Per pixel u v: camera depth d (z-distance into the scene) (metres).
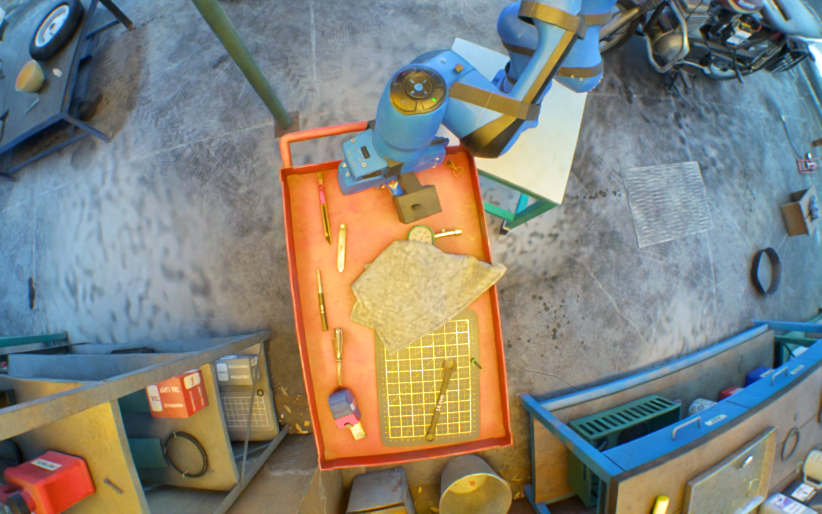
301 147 1.542
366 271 0.736
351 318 0.747
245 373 1.227
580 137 1.537
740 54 1.134
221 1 1.631
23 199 1.552
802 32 0.737
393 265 0.730
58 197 1.546
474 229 0.764
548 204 0.985
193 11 1.630
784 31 0.783
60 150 1.571
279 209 1.520
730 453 0.603
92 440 0.491
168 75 1.592
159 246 1.513
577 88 0.629
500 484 1.265
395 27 1.593
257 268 1.500
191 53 1.601
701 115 1.552
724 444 0.607
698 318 1.457
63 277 1.506
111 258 1.511
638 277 1.480
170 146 1.554
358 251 0.763
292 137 0.732
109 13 1.660
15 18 1.733
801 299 1.447
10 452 0.482
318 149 1.540
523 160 0.955
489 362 0.741
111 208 1.533
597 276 1.483
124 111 1.580
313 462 1.138
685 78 1.276
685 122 1.547
